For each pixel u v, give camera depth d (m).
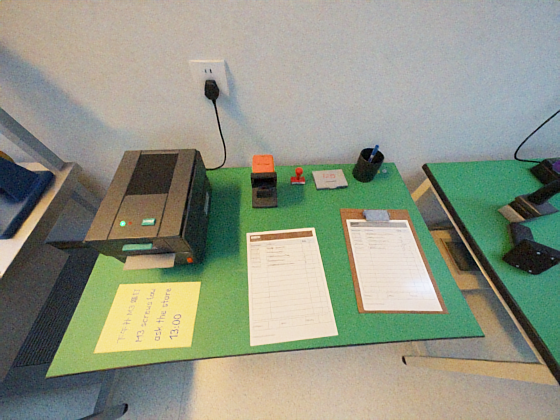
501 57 0.598
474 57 0.591
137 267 0.507
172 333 0.517
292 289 0.579
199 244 0.573
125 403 1.015
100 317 0.533
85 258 1.180
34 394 1.034
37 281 0.678
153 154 0.592
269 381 1.068
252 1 0.462
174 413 1.001
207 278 0.590
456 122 0.760
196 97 0.619
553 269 0.635
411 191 1.092
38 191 0.655
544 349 0.533
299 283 0.588
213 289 0.574
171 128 0.696
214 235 0.660
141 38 0.501
